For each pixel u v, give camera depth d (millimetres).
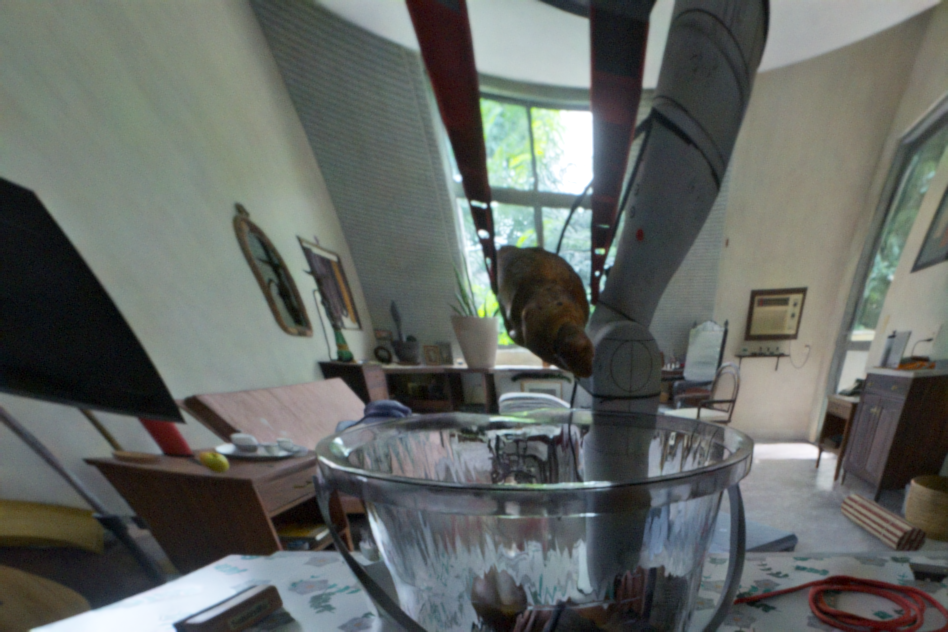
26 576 1771
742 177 5045
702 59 539
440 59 344
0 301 1299
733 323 5555
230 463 2256
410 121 4860
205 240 3721
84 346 1319
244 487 2103
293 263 4421
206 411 2626
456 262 5237
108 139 3425
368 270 5273
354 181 5025
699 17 537
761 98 4887
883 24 4589
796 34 4366
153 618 665
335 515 2743
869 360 4675
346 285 5028
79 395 1286
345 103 4870
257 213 4190
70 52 3444
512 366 5657
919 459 3545
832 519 3484
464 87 334
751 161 5010
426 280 5281
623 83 342
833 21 4369
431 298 5350
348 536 2791
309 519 2757
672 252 609
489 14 4117
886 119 4993
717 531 2023
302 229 4619
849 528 3324
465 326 5052
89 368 1322
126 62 3687
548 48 4289
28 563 2069
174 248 3519
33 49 3306
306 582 763
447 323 5451
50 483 2763
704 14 536
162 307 3347
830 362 5544
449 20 331
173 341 3346
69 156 3233
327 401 3689
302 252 4555
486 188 339
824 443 4686
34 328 1307
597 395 617
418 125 4863
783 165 5031
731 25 537
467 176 339
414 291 5328
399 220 5099
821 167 5054
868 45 4856
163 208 3544
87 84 3449
